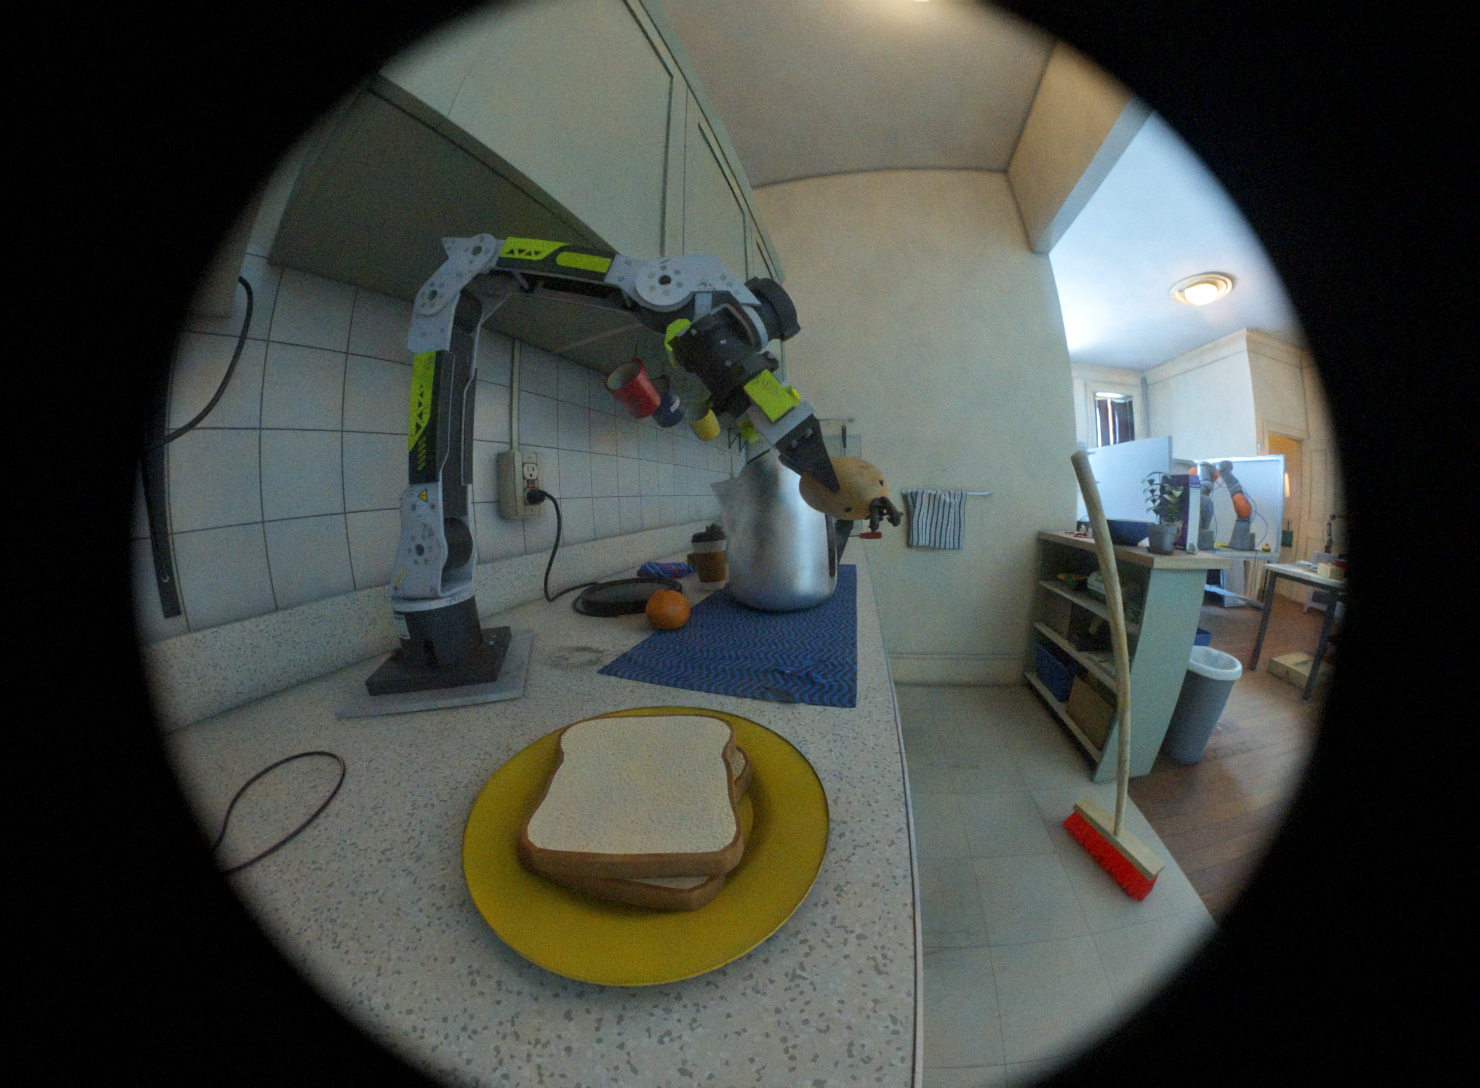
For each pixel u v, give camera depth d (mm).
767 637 443
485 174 198
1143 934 333
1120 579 1058
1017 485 1625
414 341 256
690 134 512
